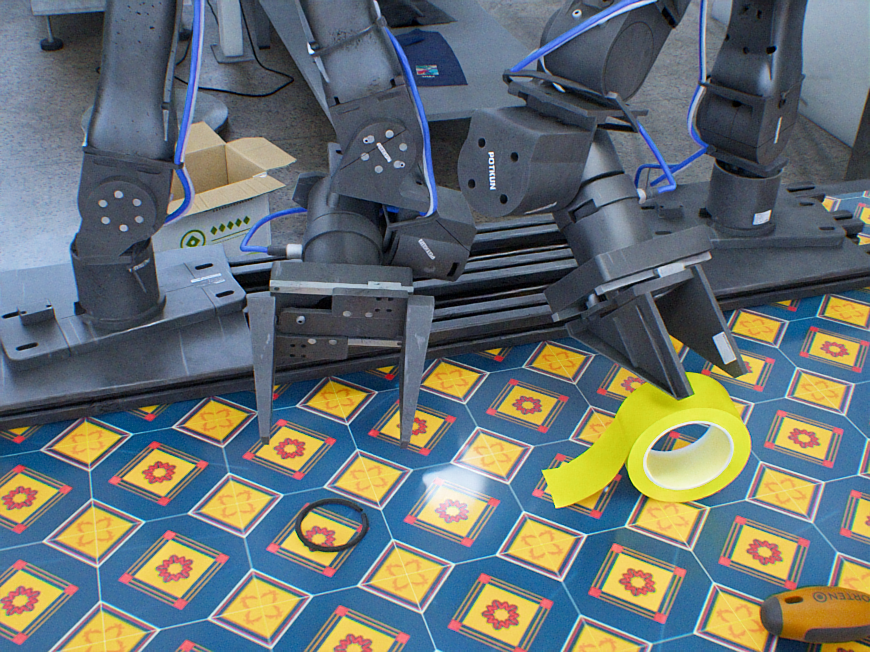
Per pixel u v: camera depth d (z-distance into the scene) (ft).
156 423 2.615
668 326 2.483
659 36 2.382
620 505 2.426
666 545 2.327
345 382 2.774
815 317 3.096
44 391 2.515
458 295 3.057
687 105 10.666
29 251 7.959
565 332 2.955
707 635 2.127
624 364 2.361
